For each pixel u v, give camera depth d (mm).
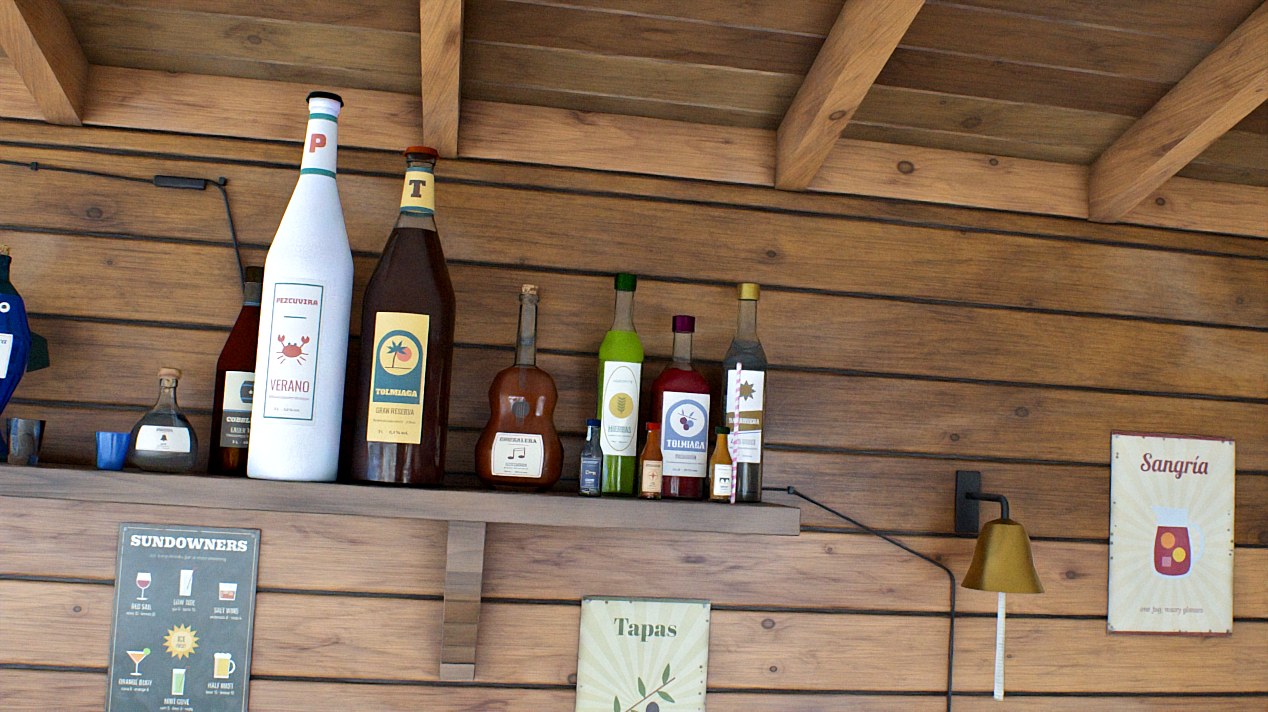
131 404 1581
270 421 1436
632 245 1720
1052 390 1814
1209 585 1825
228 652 1567
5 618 1525
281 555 1595
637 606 1668
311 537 1604
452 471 1638
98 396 1573
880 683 1722
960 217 1815
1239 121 1722
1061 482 1801
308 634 1591
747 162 1765
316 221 1480
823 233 1772
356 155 1664
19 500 1542
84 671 1541
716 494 1533
